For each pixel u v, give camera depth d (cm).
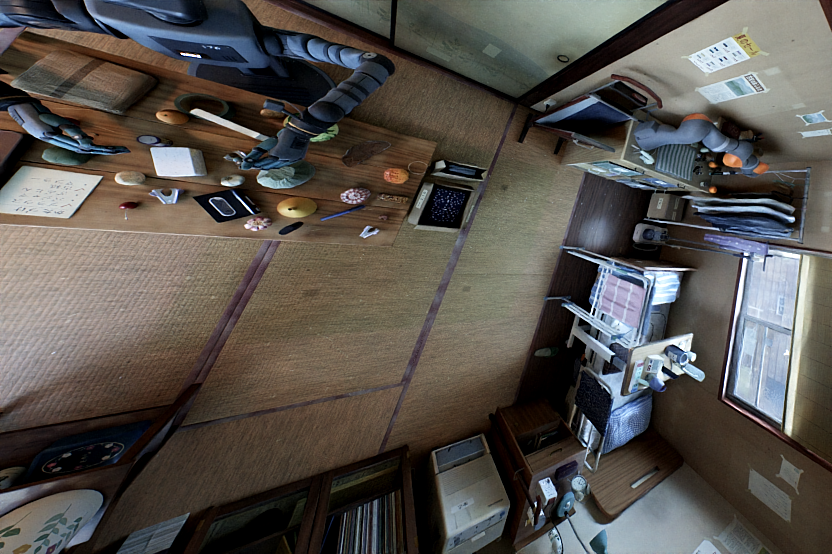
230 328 125.1
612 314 176.0
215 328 122.5
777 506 177.1
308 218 92.4
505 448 173.7
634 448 222.3
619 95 173.2
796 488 173.8
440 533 134.2
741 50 114.8
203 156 79.0
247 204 82.2
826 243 206.2
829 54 108.9
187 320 118.0
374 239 103.4
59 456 90.0
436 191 162.7
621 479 193.3
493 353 200.9
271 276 133.0
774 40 106.4
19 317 96.2
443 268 180.0
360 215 100.8
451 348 183.1
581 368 224.4
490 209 199.2
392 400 163.1
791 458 180.1
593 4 104.8
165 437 106.9
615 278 185.3
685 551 160.4
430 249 175.3
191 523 118.7
